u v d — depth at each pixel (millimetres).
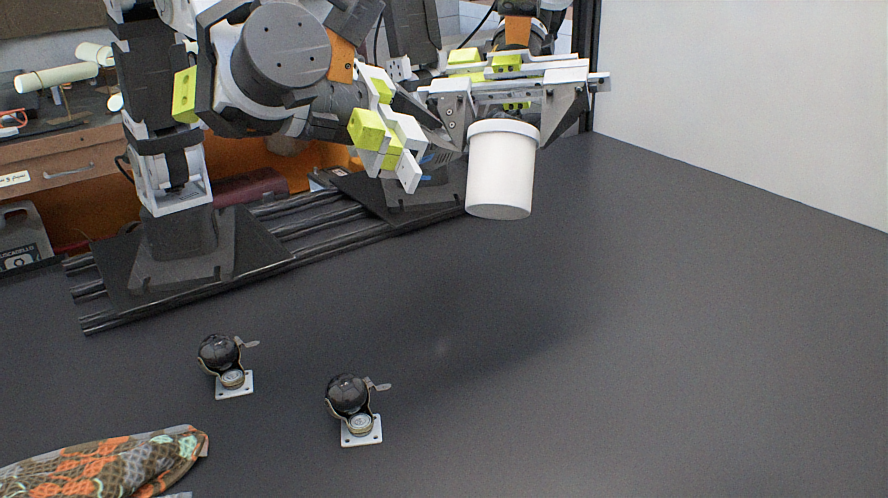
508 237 969
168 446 586
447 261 913
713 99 1116
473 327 773
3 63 1994
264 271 866
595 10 1255
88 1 2033
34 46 2025
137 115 753
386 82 613
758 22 1009
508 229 992
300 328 784
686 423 622
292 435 628
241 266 868
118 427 645
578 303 809
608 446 601
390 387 684
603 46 1286
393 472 583
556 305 807
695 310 786
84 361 741
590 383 678
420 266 904
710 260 889
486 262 907
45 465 597
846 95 931
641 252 915
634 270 873
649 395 659
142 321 809
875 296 798
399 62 956
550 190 1114
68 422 654
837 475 560
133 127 759
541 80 668
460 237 975
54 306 847
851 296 800
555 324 772
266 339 767
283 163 2654
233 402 672
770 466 572
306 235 999
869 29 880
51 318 822
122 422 651
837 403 637
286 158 2653
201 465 598
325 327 784
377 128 519
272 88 445
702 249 916
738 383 669
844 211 983
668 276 857
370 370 710
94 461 556
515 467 583
